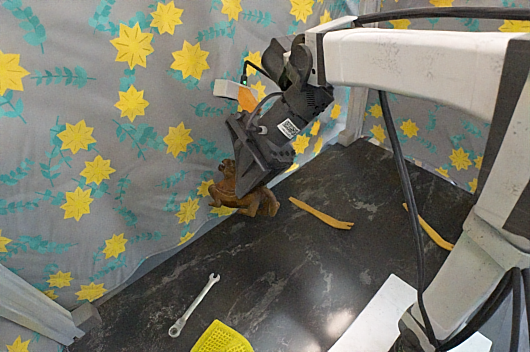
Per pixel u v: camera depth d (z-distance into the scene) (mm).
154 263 669
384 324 436
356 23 296
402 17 255
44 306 357
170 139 465
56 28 269
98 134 371
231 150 566
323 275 533
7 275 315
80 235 406
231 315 476
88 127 357
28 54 264
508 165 147
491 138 152
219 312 481
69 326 401
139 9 326
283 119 375
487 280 208
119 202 456
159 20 354
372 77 244
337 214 649
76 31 283
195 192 574
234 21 438
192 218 593
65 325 394
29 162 305
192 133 493
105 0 284
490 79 148
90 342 425
